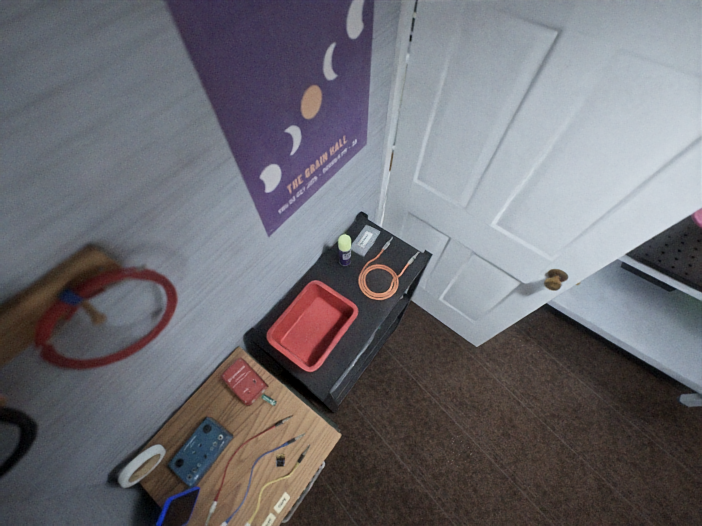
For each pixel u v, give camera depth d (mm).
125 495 880
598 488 1601
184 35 407
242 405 945
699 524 1538
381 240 1212
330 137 807
